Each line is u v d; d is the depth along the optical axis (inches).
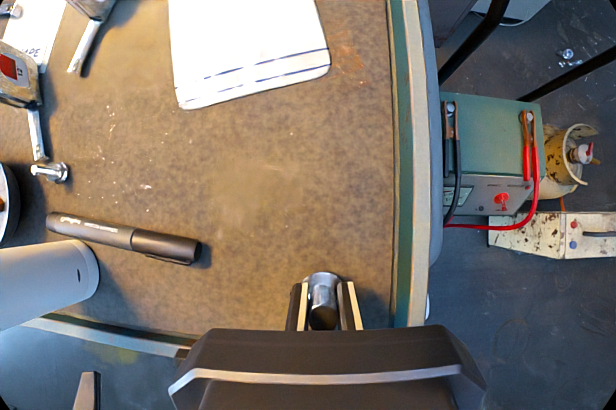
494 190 23.23
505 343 42.02
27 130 8.52
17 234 8.40
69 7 8.63
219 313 8.03
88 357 44.65
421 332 4.08
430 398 3.05
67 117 8.45
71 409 44.47
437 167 10.08
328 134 8.08
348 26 8.17
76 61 8.09
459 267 42.88
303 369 3.58
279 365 3.65
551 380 41.30
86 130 8.39
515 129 21.60
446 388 3.17
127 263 8.18
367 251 7.93
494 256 42.68
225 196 8.13
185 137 8.23
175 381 3.74
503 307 42.30
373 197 7.98
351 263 7.94
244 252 8.06
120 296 8.16
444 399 3.01
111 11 8.39
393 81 8.20
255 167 8.12
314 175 8.06
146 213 8.20
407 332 4.11
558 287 41.93
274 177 8.09
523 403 41.38
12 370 45.23
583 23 43.22
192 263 8.10
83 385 11.62
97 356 44.59
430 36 10.27
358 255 7.94
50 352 45.00
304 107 8.13
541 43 43.44
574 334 41.44
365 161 8.02
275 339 4.14
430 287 42.96
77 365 44.69
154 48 8.39
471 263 42.81
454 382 3.40
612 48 13.08
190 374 3.57
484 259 42.74
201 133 8.22
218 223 8.11
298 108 8.13
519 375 41.65
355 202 7.99
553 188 31.46
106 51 8.47
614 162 42.16
